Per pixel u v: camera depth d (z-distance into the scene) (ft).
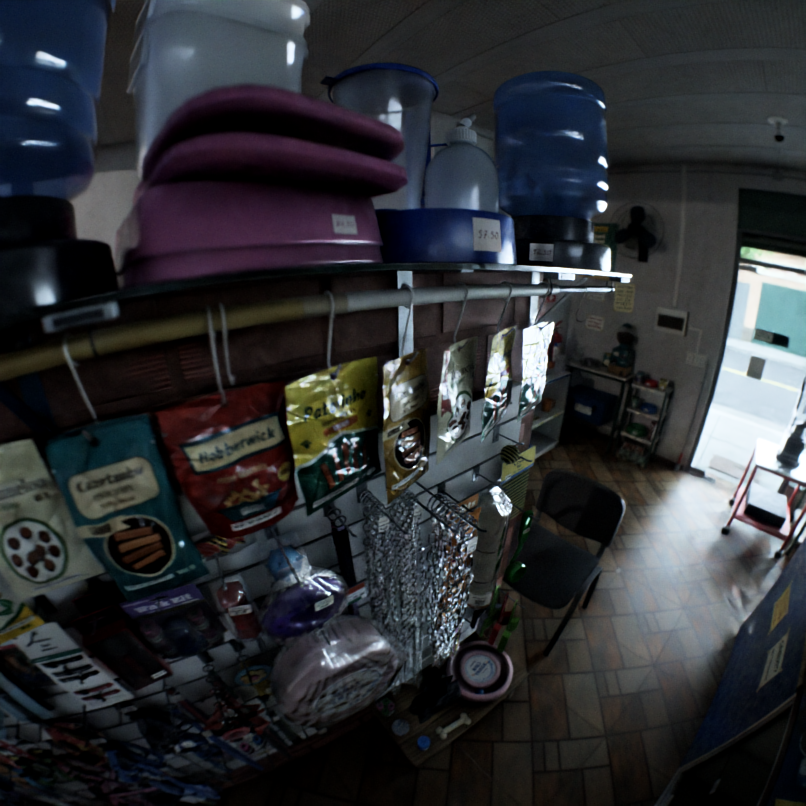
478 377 2.854
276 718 2.234
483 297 1.639
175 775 1.872
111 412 1.340
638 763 2.699
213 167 0.723
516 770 3.046
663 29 2.382
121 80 3.113
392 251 1.494
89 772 1.008
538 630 5.308
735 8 1.404
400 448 1.595
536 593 4.652
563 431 12.621
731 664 3.310
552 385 11.103
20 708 0.766
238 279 0.885
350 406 1.405
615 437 11.504
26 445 0.690
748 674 2.533
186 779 1.970
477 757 3.305
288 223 0.996
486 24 3.182
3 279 0.522
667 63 3.101
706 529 6.992
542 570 4.976
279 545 1.768
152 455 0.949
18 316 0.540
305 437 1.255
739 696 2.342
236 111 0.621
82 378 1.209
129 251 0.875
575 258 2.069
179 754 1.654
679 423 9.432
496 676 3.779
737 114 3.698
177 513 1.034
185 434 1.024
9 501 0.658
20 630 0.695
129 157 5.529
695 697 3.366
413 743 3.060
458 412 1.748
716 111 3.924
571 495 5.582
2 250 0.502
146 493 0.943
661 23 2.280
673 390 9.421
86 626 1.092
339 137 0.928
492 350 1.705
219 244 0.835
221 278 0.855
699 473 9.207
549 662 4.671
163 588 1.041
